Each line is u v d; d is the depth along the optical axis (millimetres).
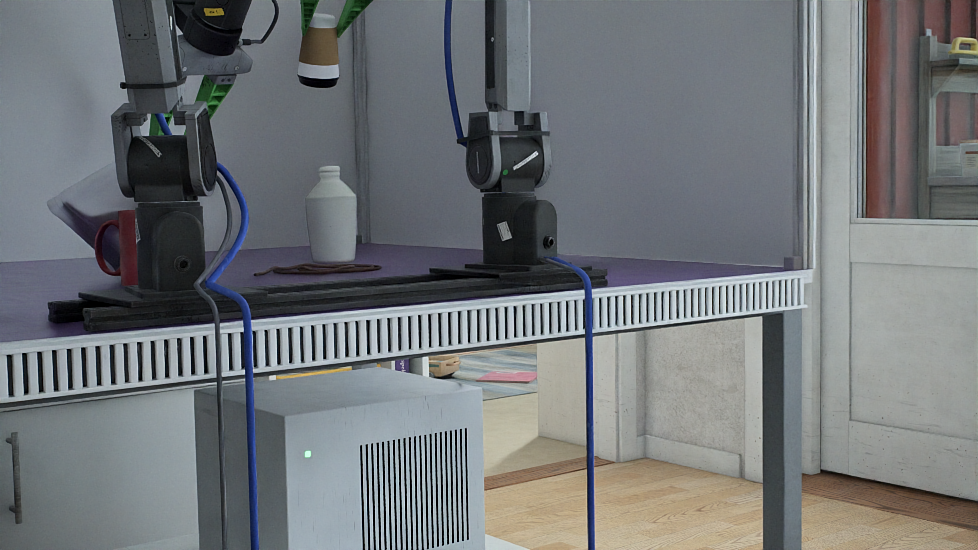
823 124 3648
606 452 3973
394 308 1326
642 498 3504
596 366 4002
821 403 3714
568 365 4228
